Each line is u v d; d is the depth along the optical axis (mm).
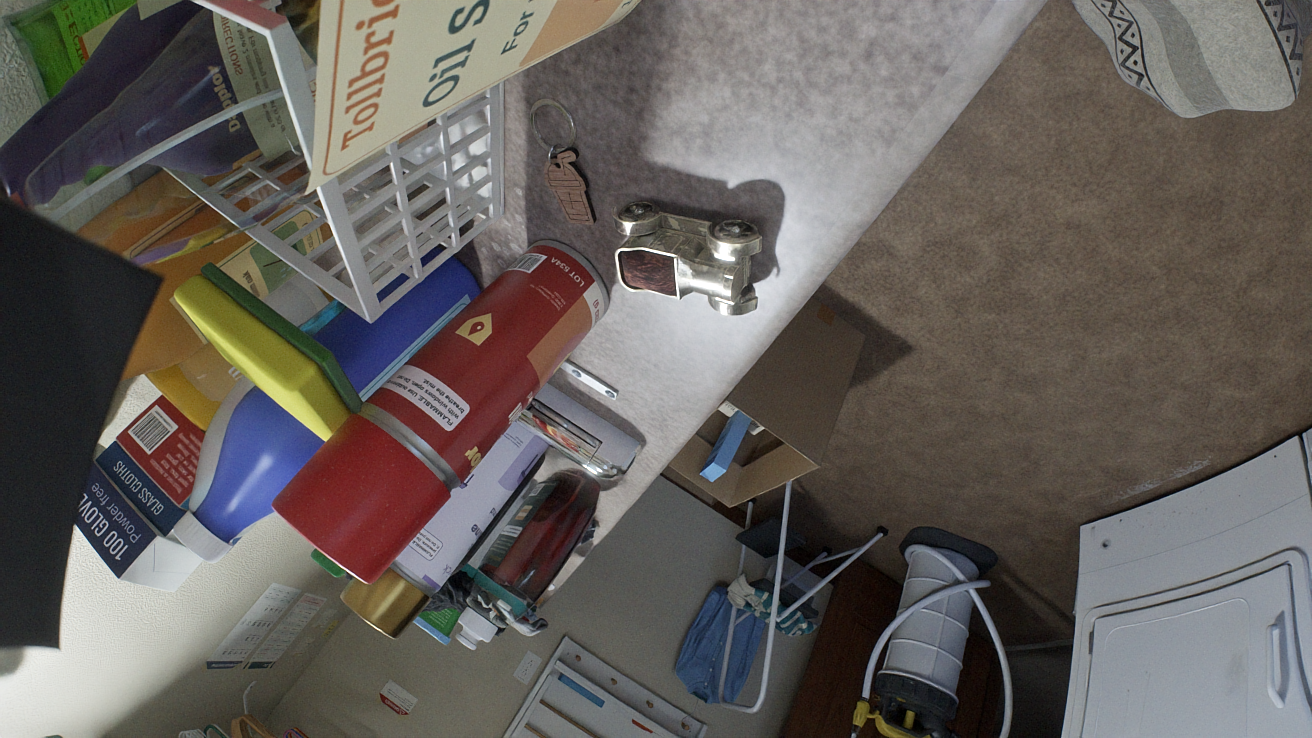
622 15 155
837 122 174
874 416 1564
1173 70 546
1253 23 388
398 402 225
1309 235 620
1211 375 909
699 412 354
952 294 1146
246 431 273
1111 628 1059
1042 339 1096
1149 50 568
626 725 1872
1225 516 930
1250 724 576
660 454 431
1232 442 962
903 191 1044
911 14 139
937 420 1438
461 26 85
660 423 393
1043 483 1382
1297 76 398
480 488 423
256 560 1046
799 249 220
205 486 491
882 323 1309
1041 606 1794
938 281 1143
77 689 598
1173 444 1065
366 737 1638
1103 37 652
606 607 2107
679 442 400
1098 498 1305
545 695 1863
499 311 263
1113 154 780
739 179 211
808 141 185
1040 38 730
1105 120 754
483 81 115
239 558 979
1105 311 971
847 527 2108
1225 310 815
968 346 1217
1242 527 867
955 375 1297
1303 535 686
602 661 1964
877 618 2098
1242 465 946
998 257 1028
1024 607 1857
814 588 1769
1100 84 723
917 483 1678
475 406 240
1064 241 930
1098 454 1212
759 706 1550
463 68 100
